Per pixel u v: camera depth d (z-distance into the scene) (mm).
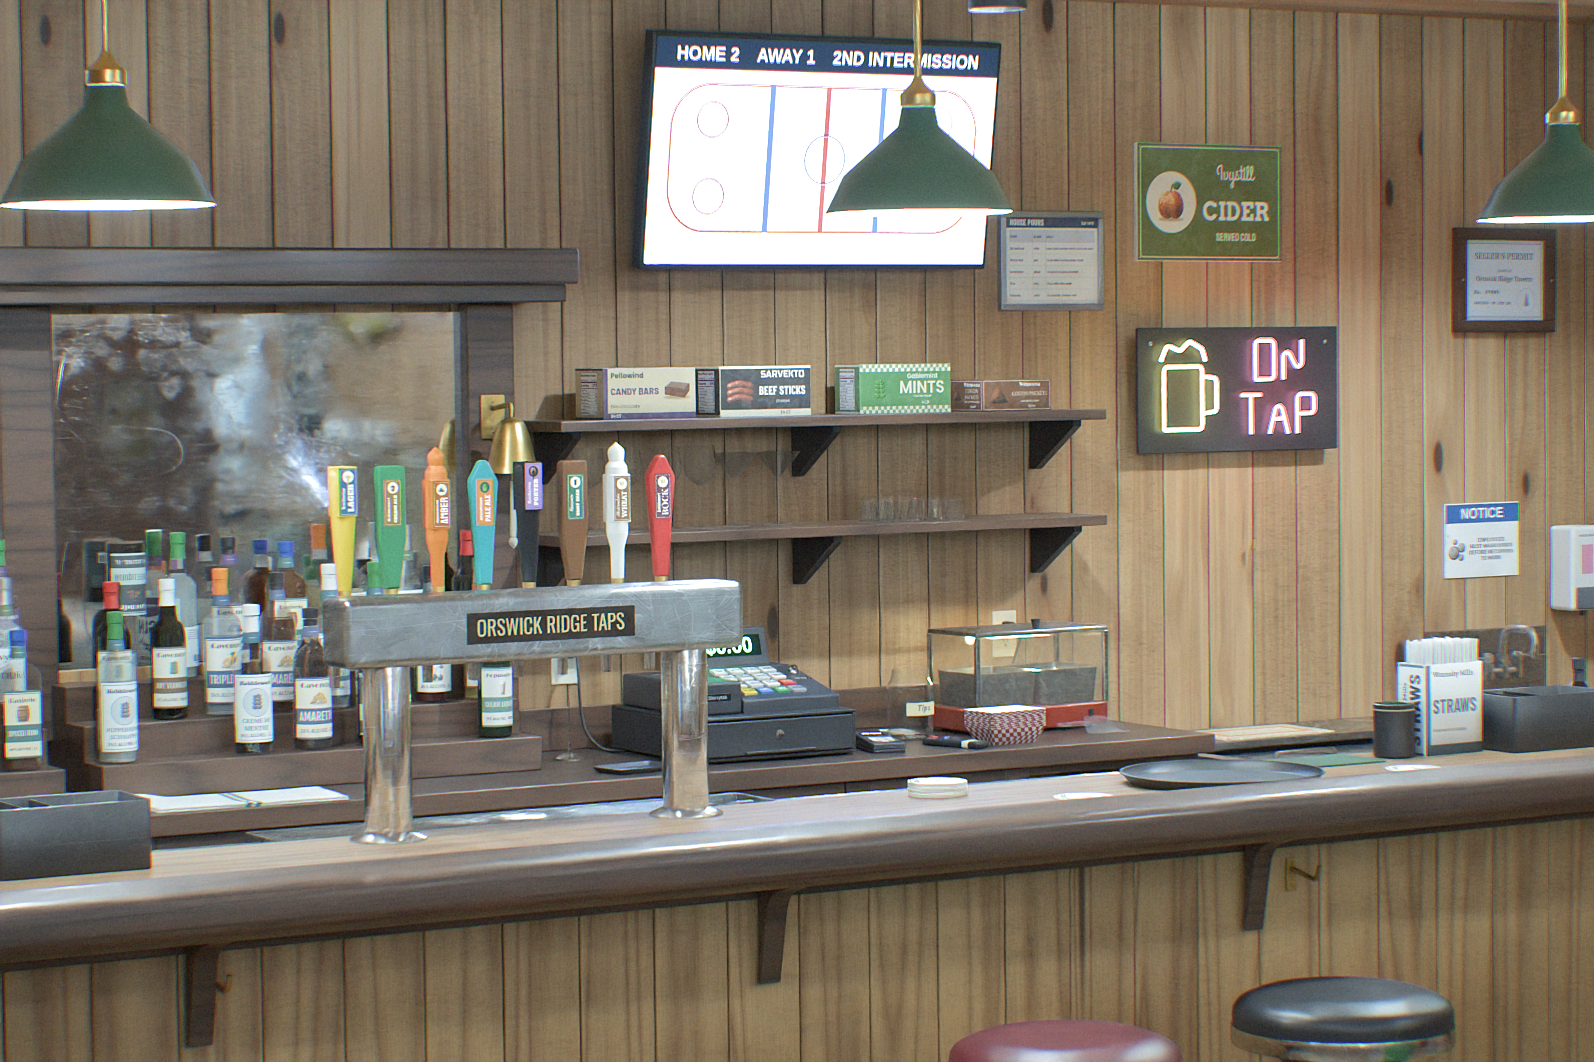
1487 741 6994
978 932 6334
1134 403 9517
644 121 8623
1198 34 9577
